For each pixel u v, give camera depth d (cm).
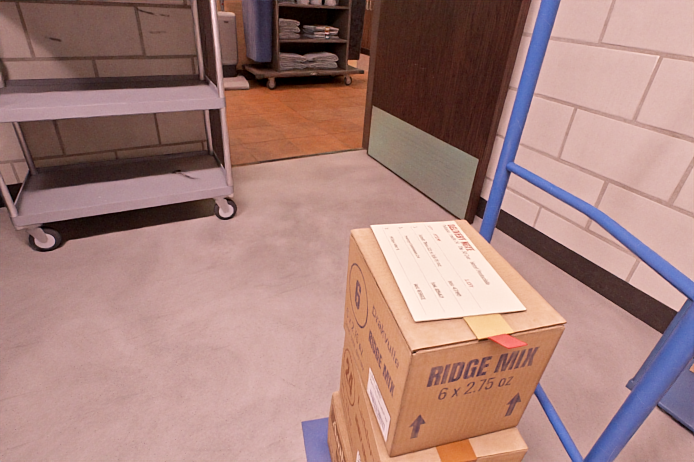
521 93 58.6
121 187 162.5
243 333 119.1
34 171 166.9
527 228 167.9
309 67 412.9
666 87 115.0
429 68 184.5
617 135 129.5
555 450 93.2
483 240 57.6
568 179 147.6
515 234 174.1
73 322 118.2
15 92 143.8
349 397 69.0
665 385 40.6
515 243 172.8
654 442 96.3
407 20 192.1
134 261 145.5
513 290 48.1
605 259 141.3
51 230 144.2
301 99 367.8
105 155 182.3
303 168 229.2
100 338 113.7
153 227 166.0
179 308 126.3
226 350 113.1
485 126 160.9
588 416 101.5
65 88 152.9
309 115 323.7
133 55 168.8
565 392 107.5
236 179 211.1
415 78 195.1
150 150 190.7
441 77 178.5
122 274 138.8
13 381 99.9
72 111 126.9
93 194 156.0
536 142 156.2
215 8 131.0
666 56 113.7
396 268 50.0
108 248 151.3
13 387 98.5
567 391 107.8
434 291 46.5
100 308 124.0
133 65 170.5
